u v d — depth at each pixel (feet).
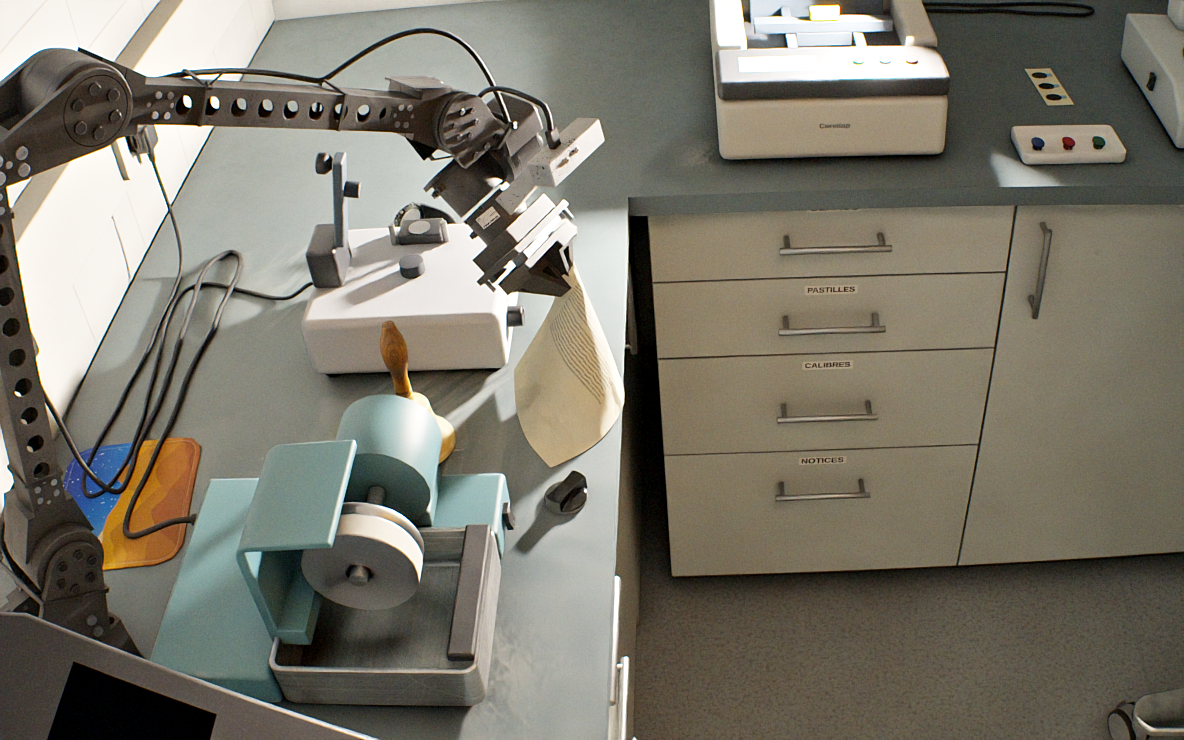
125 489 4.196
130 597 3.834
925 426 6.276
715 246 5.592
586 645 3.585
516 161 4.083
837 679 6.849
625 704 4.320
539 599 3.726
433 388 4.475
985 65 5.969
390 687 3.367
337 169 4.209
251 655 3.434
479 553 3.569
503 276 4.487
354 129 3.544
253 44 6.689
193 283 5.093
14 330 3.030
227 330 4.832
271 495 3.300
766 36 5.608
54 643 1.976
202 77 5.957
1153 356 5.902
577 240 5.081
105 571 3.924
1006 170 5.250
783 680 6.879
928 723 6.568
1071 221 5.401
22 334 2.946
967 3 6.469
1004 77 5.869
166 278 5.140
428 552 3.758
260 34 6.800
